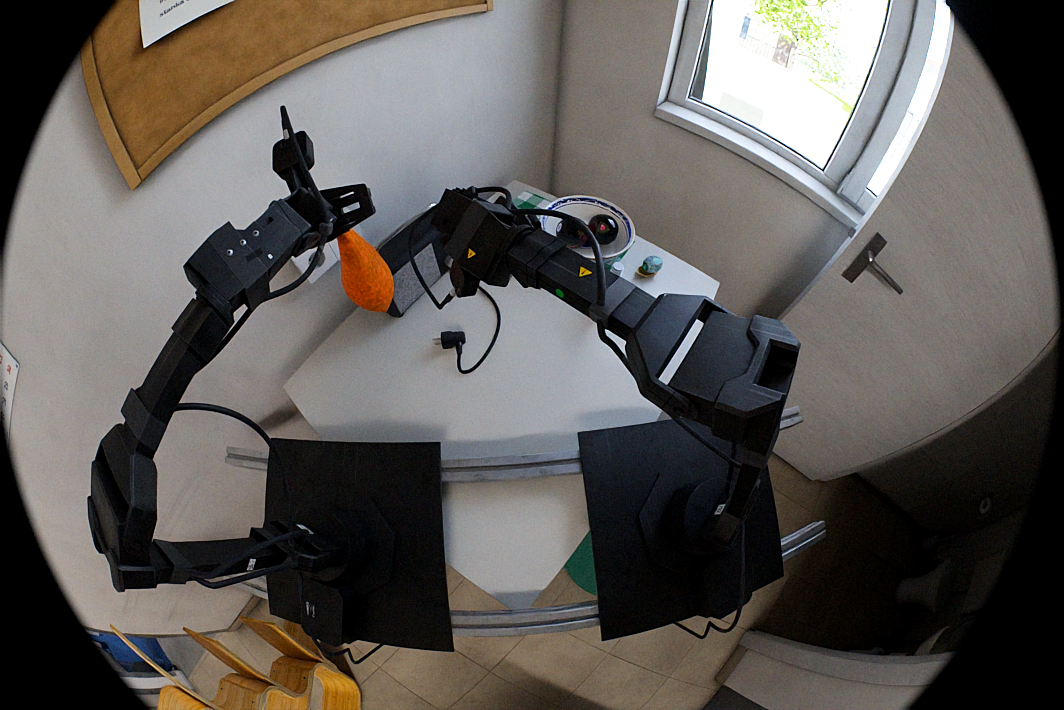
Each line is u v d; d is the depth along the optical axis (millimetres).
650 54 673
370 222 685
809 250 783
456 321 728
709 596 361
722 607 347
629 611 399
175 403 145
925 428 524
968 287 260
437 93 606
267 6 192
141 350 298
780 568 404
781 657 535
